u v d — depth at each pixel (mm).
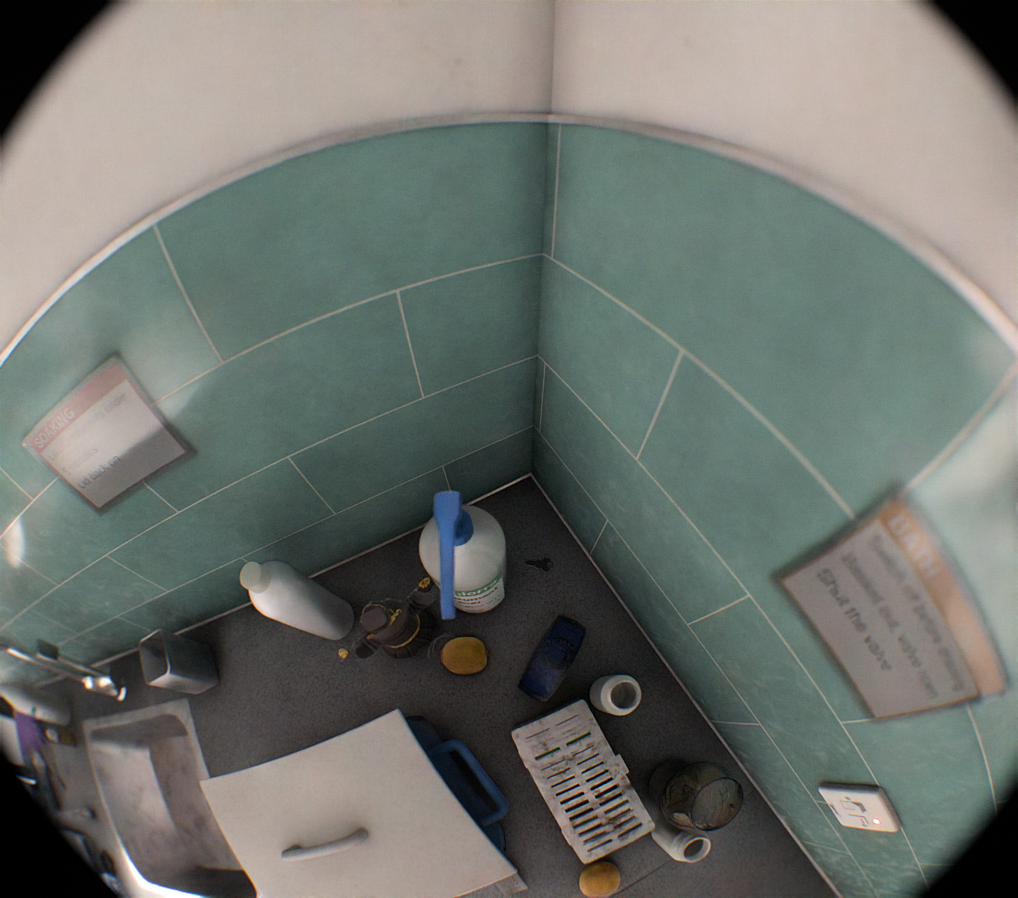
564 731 315
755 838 197
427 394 342
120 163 65
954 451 70
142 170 80
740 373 171
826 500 143
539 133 202
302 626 315
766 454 174
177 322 158
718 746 304
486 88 164
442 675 381
